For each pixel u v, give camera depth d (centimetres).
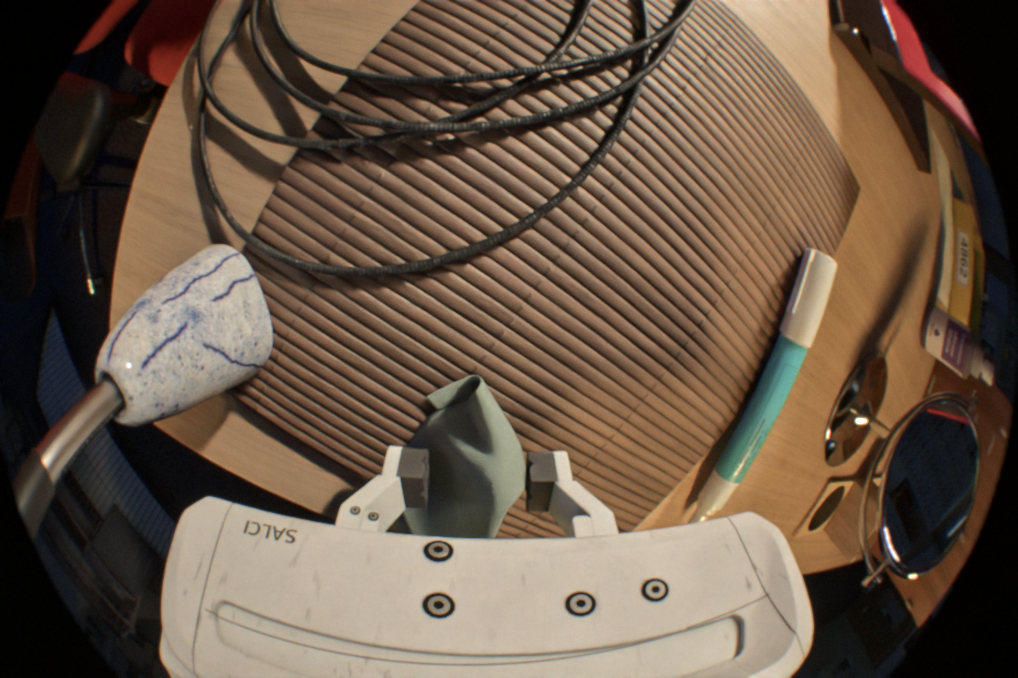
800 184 15.0
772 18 12.1
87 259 59.5
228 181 12.6
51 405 76.4
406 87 12.3
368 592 8.7
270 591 8.0
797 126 14.0
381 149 12.9
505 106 13.0
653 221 14.9
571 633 8.1
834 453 21.7
